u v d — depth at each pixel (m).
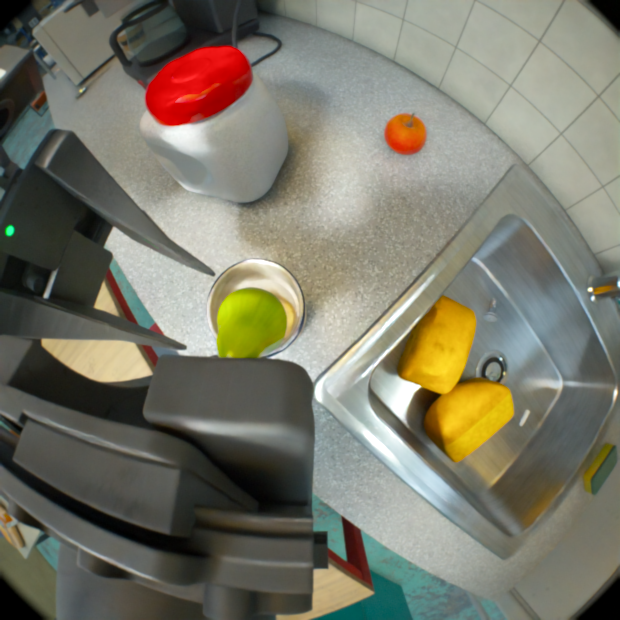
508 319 0.484
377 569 1.040
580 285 0.317
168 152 0.247
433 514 0.286
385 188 0.347
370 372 0.315
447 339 0.378
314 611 0.255
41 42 0.199
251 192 0.309
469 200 0.342
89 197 0.096
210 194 0.328
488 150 0.354
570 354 0.401
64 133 0.069
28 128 1.652
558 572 0.210
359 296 0.329
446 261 0.328
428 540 0.279
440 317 0.399
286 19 0.422
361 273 0.333
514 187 0.342
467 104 0.354
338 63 0.387
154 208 0.355
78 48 0.318
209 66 0.176
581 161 0.240
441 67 0.324
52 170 0.071
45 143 0.066
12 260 0.084
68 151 0.075
